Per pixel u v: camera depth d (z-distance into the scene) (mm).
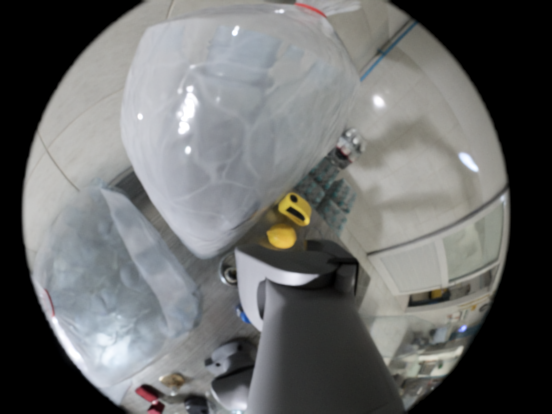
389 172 963
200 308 237
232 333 237
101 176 154
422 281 1096
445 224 698
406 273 1264
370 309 1350
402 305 1667
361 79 615
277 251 125
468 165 311
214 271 278
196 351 192
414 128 601
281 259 107
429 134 524
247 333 247
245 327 252
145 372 108
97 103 65
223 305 257
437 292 2290
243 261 125
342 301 67
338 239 434
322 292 79
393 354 1191
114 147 148
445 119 336
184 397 108
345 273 78
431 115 424
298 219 374
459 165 399
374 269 1610
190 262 266
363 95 729
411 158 751
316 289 83
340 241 434
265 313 81
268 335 59
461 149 324
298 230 389
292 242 318
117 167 181
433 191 710
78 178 102
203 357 191
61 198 73
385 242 1358
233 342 222
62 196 75
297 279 85
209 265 278
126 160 192
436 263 865
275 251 125
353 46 288
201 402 108
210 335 220
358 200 1343
